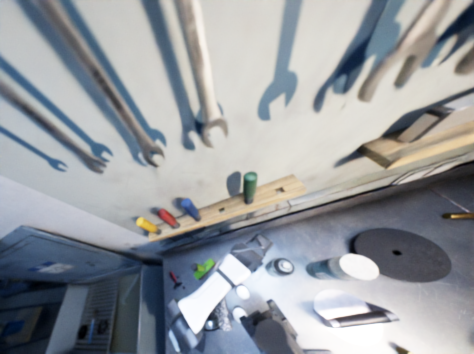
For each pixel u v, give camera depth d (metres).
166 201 0.347
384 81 0.176
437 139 0.216
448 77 0.182
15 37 0.112
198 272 0.573
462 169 0.368
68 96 0.148
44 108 0.154
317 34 0.133
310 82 0.166
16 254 0.516
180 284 0.658
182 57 0.134
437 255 0.352
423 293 0.349
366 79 0.141
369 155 0.258
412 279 0.353
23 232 0.390
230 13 0.116
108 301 1.006
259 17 0.120
